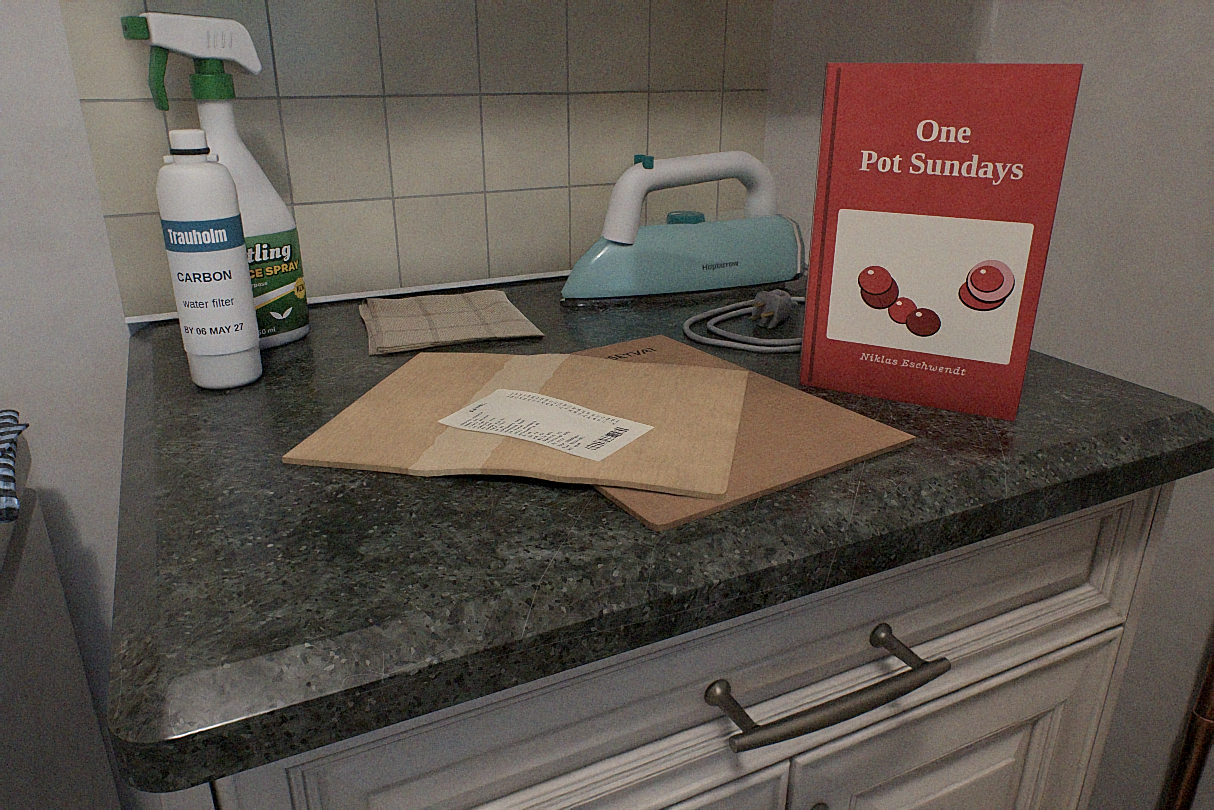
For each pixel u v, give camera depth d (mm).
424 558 445
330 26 825
